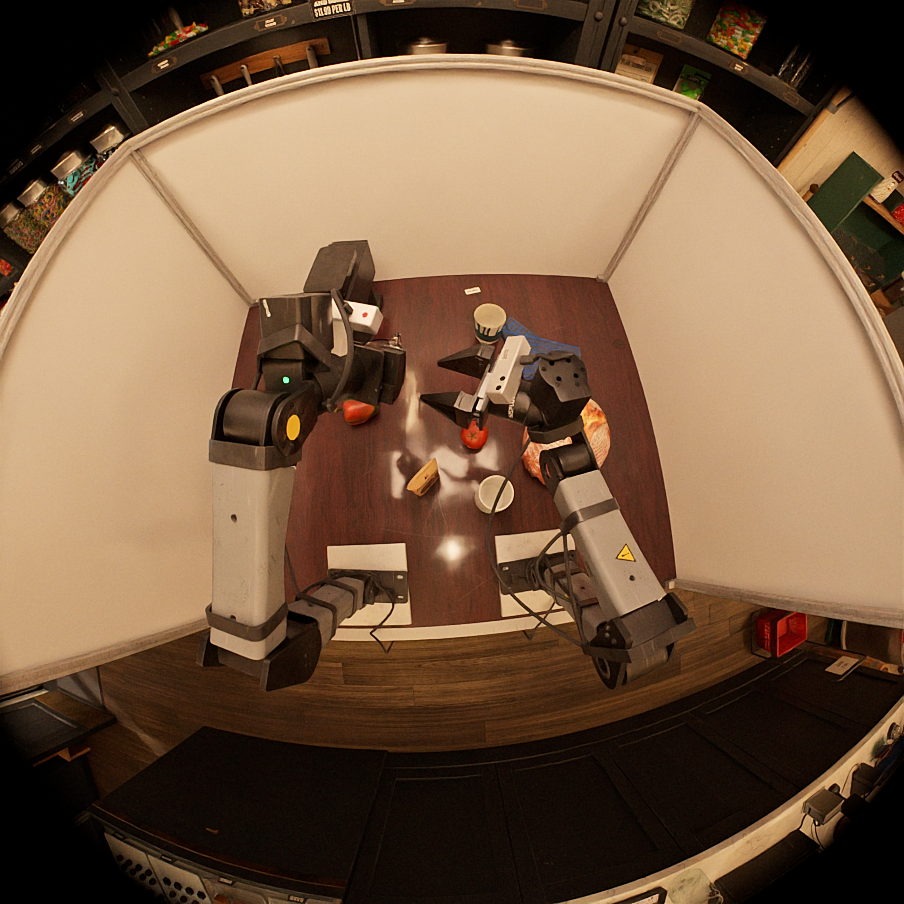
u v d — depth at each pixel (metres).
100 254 0.308
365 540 0.688
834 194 0.629
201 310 0.619
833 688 0.802
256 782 0.853
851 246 0.898
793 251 0.289
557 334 0.830
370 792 0.907
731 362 0.476
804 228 0.257
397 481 0.722
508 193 0.601
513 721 1.281
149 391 0.474
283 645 0.236
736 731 0.890
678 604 0.249
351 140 0.438
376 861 0.577
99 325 0.338
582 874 0.480
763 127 0.500
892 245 0.731
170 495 0.527
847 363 0.250
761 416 0.422
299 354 0.245
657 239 0.607
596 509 0.333
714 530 0.553
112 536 0.367
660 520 0.712
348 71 0.299
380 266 0.806
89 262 0.290
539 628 1.405
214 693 1.234
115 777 0.945
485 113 0.410
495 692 1.321
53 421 0.267
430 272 0.854
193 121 0.300
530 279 0.878
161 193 0.400
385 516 0.702
